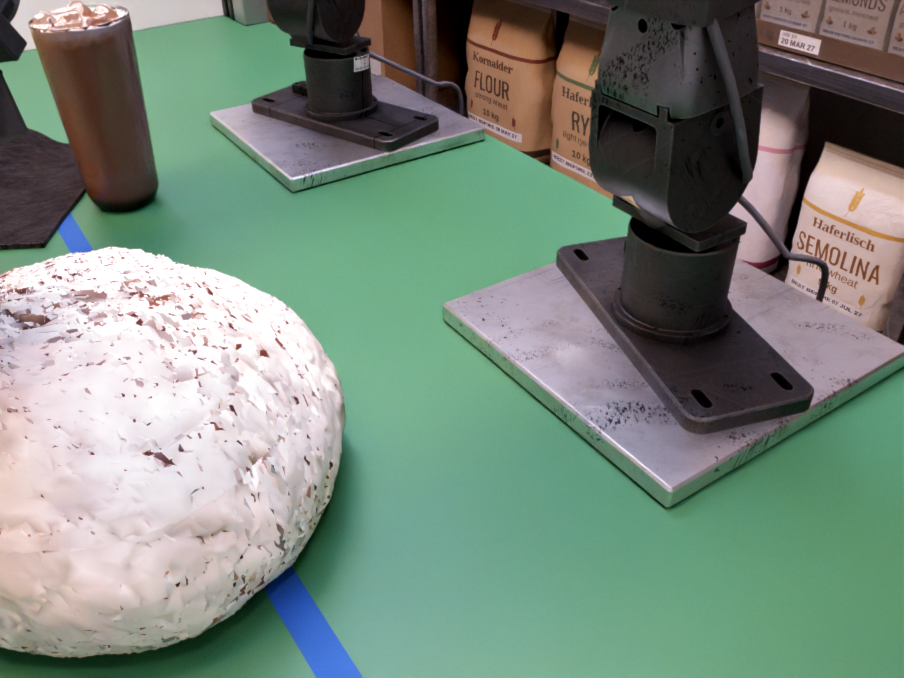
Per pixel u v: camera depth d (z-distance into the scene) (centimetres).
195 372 33.1
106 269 37.6
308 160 70.3
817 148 191.2
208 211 65.8
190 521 30.1
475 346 50.0
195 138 78.8
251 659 32.8
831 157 145.6
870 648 32.5
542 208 65.0
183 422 31.3
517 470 41.3
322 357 39.5
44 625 29.6
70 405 30.5
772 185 156.6
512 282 53.3
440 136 74.1
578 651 32.8
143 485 29.6
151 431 30.6
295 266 58.3
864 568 35.8
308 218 64.4
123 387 31.4
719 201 41.1
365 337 51.0
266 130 76.3
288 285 56.2
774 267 170.5
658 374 43.6
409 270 57.5
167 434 30.8
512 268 57.5
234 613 33.1
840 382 44.3
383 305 53.9
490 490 40.2
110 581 29.1
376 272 57.4
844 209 142.2
